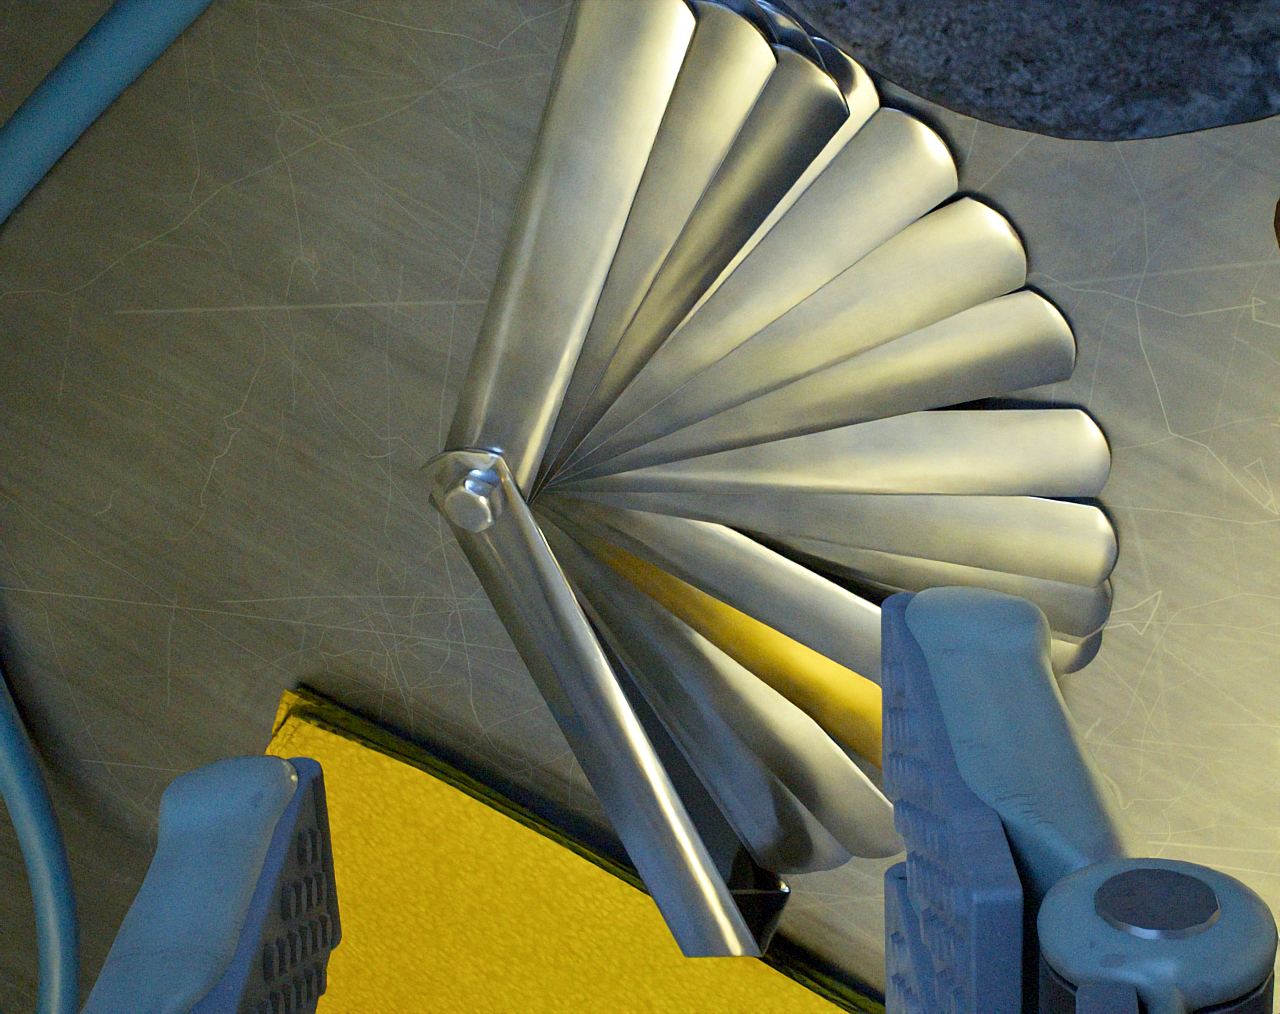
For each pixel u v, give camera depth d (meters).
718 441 0.313
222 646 0.410
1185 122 0.211
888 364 0.295
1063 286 0.280
